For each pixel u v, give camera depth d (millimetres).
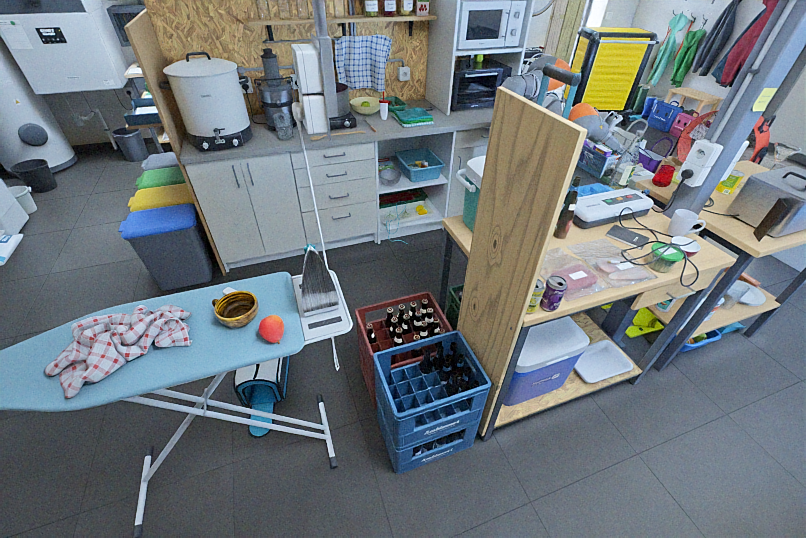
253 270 2749
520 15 2441
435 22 2576
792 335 2365
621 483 1688
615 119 1818
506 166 1097
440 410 1614
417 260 2869
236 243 2584
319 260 1090
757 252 1533
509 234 1158
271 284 1330
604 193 1716
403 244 3021
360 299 2541
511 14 2439
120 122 4219
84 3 3167
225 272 2694
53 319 2361
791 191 1510
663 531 1551
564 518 1580
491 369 1485
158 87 1995
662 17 5206
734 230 1640
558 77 884
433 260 2872
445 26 2462
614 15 5458
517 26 2500
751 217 1641
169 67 1976
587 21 5669
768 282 2745
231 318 1129
